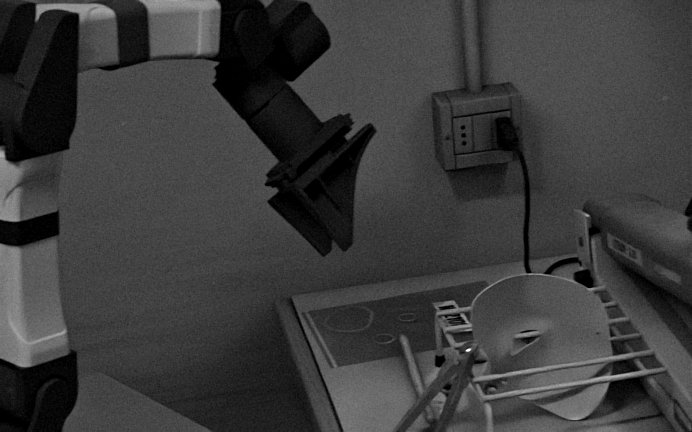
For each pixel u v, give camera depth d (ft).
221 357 7.995
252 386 8.066
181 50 6.283
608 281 7.261
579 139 7.934
